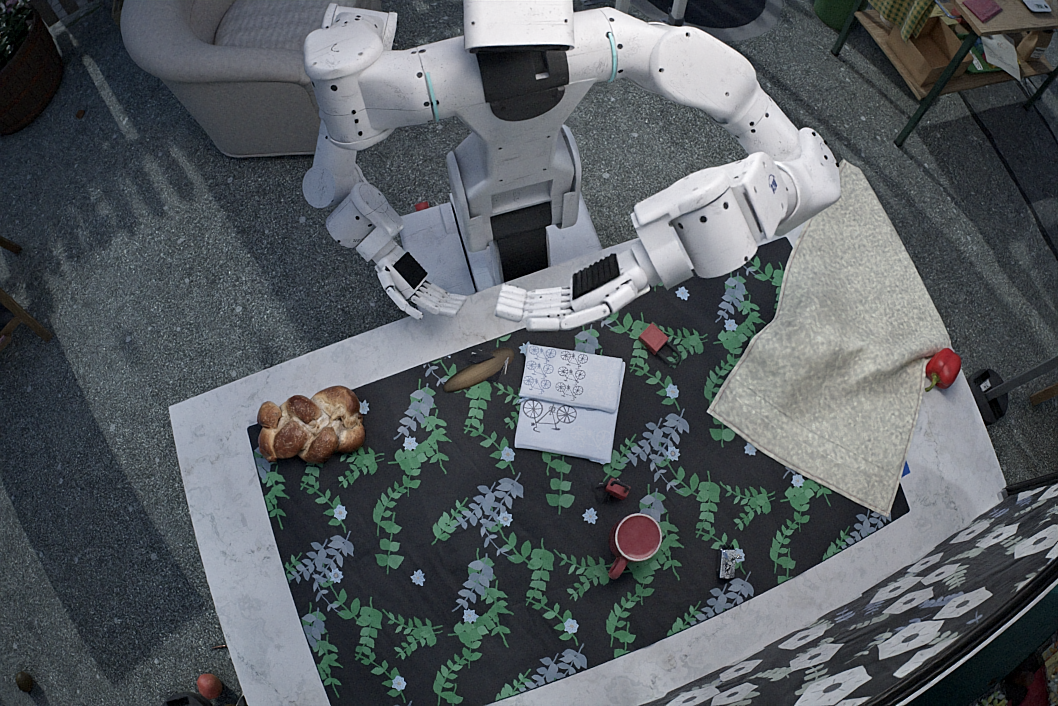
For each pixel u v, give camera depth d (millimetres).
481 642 1115
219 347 2086
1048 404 1998
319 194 1140
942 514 1169
